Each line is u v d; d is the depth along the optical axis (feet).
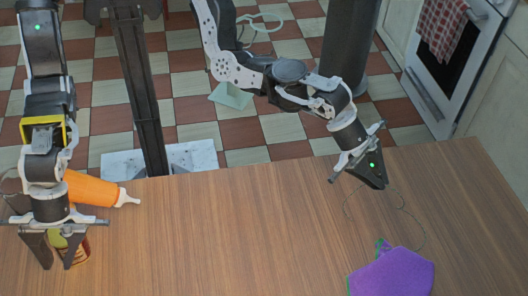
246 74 2.792
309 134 7.347
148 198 3.329
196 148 4.995
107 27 9.167
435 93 6.898
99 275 2.918
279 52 8.788
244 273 2.958
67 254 2.570
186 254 3.036
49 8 2.854
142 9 9.147
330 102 2.533
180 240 3.105
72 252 2.568
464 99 6.242
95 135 7.196
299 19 9.578
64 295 2.823
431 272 2.952
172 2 9.870
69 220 2.537
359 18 6.854
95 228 3.147
